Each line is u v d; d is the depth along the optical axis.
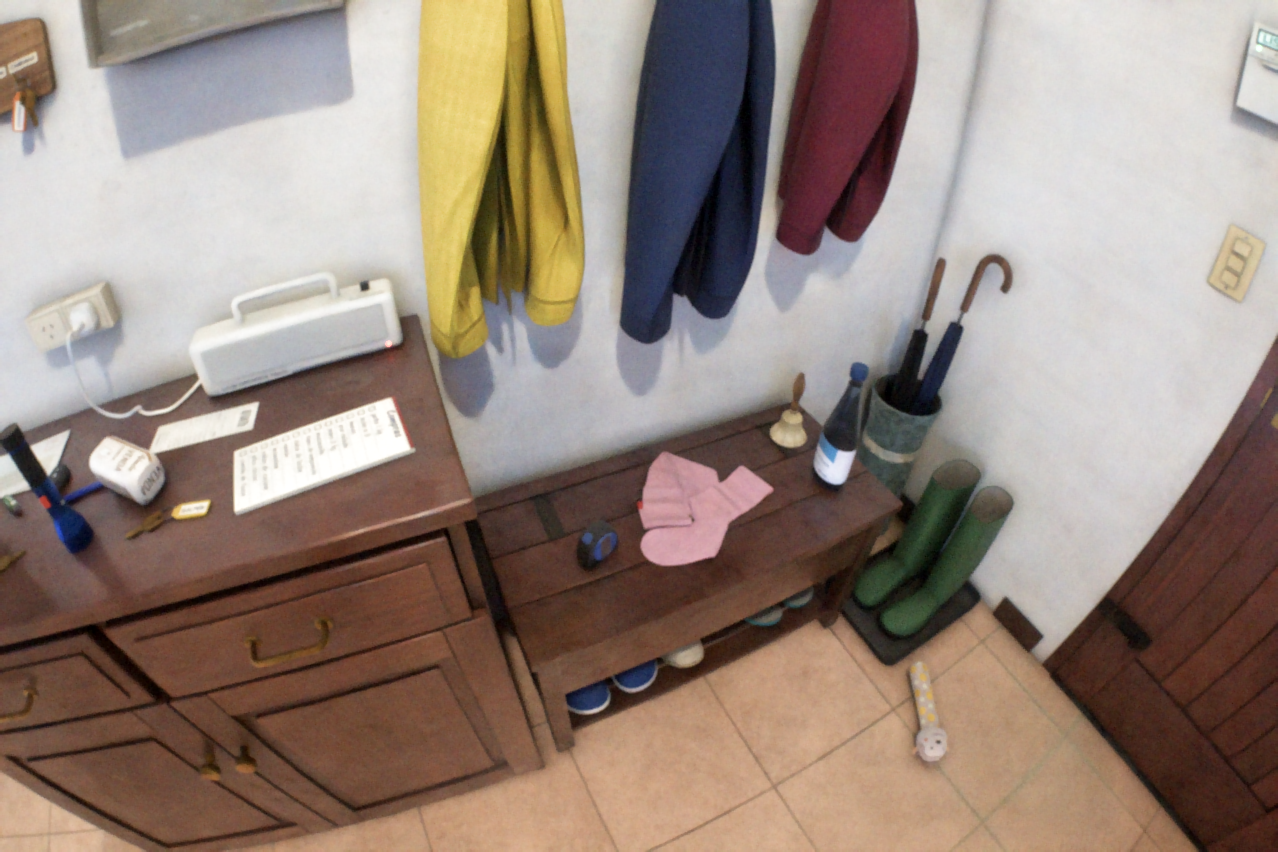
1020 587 1.274
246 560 0.448
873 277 1.255
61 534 0.398
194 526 0.471
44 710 0.388
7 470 0.485
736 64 0.619
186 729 0.520
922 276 1.341
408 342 0.754
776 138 0.928
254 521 0.486
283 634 0.511
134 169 0.501
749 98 0.719
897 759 1.069
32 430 0.559
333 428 0.595
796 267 1.128
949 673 1.234
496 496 1.065
